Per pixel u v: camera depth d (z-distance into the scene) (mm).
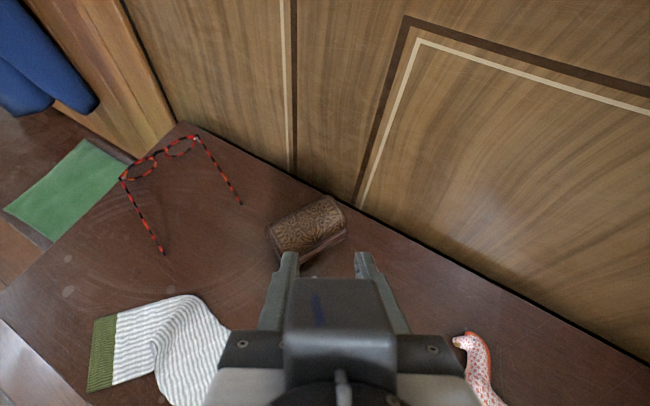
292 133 492
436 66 289
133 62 577
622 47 212
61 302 450
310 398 84
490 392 363
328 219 448
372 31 298
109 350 413
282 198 532
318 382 93
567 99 251
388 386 93
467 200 390
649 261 317
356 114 388
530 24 229
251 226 506
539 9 220
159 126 740
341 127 420
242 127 564
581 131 262
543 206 336
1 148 1133
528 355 407
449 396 98
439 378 104
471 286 452
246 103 502
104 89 763
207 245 490
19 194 1031
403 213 484
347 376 93
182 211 522
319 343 93
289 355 94
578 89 242
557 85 247
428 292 448
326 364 93
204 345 414
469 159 344
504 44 246
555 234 354
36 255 1377
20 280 467
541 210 341
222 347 412
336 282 123
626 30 206
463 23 251
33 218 956
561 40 226
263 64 414
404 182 431
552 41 229
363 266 210
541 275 415
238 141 611
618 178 274
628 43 210
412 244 486
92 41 607
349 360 93
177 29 461
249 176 556
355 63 335
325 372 94
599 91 236
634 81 222
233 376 107
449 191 396
